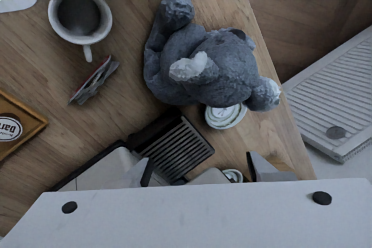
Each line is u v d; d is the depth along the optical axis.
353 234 0.077
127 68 0.418
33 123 0.400
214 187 0.104
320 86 1.459
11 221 0.476
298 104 1.442
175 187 0.107
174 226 0.089
